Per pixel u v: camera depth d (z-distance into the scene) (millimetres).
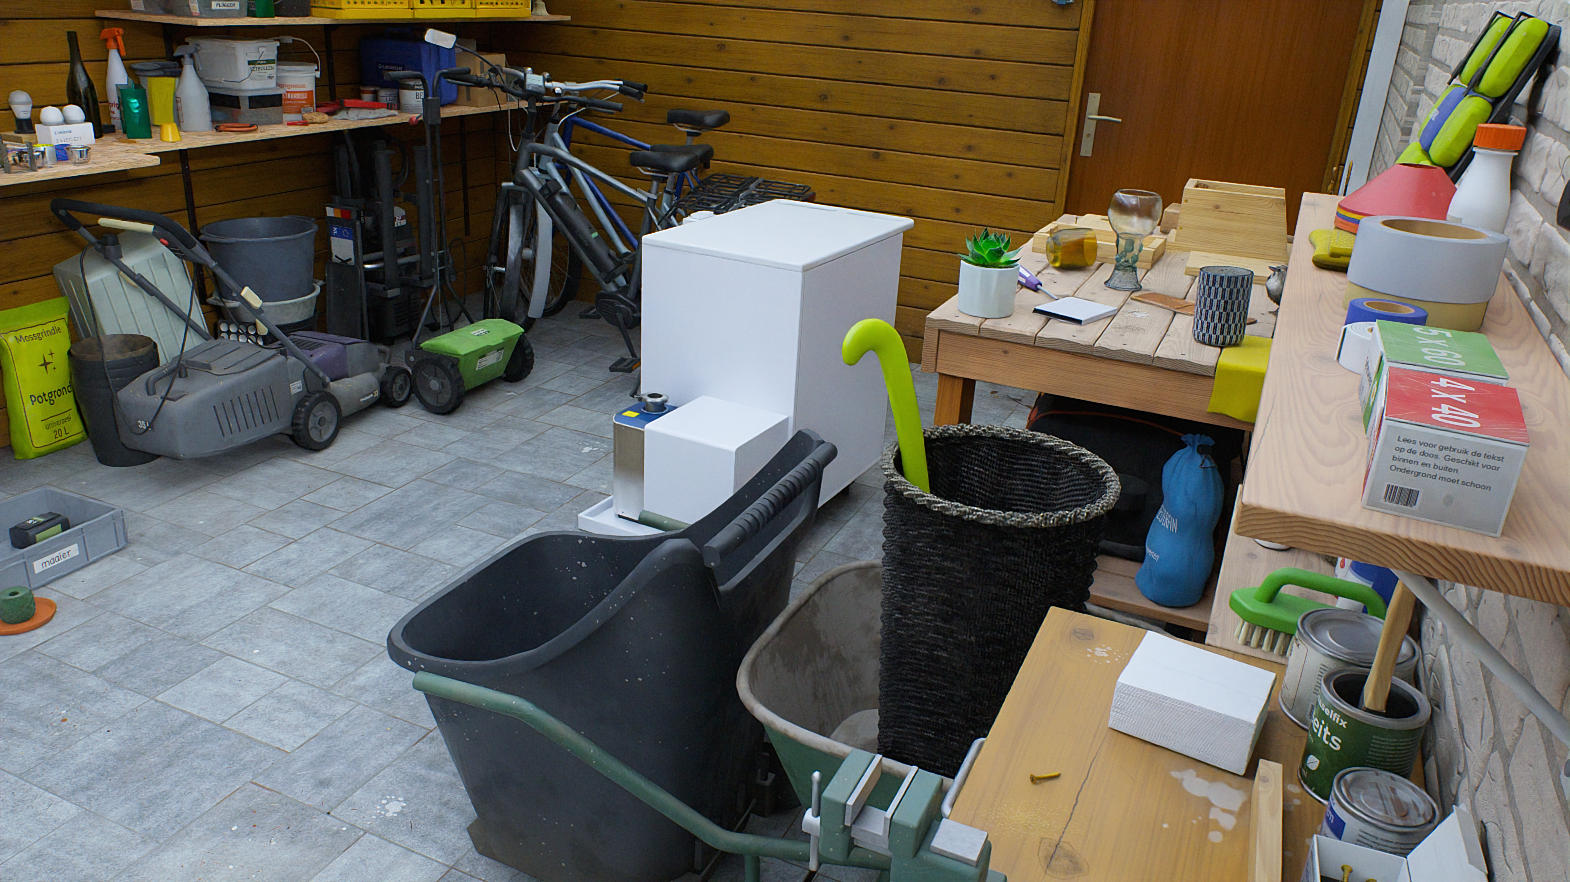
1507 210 976
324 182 4655
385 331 4808
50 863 2049
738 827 2119
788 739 1618
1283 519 579
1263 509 582
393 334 4841
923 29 4550
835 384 3197
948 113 4613
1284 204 2452
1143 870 873
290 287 4153
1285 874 877
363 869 2076
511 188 4460
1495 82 1166
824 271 2969
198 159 4105
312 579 3022
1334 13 3985
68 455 3661
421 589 3004
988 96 4527
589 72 5235
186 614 2832
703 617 1681
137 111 3519
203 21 3495
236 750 2364
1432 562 556
